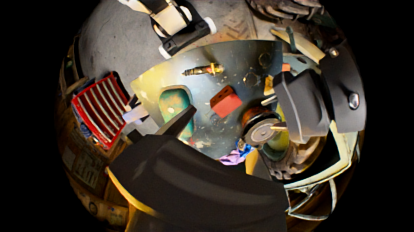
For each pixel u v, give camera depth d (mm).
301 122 69
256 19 503
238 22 564
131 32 438
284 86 81
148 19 408
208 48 176
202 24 448
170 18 197
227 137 399
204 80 230
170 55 678
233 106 228
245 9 430
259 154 87
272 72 215
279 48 160
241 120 336
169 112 230
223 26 608
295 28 408
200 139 393
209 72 199
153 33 555
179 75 214
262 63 199
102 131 426
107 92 541
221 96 227
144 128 1459
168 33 276
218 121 329
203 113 301
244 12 462
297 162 259
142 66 780
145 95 235
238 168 549
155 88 227
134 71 789
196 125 329
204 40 713
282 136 527
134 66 747
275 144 653
